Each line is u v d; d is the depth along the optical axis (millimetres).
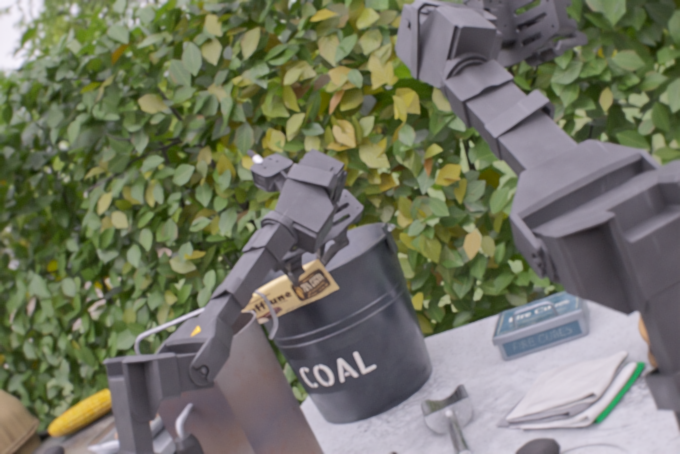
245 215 1620
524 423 914
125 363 664
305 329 1134
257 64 1469
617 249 371
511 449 887
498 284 1451
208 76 1664
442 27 583
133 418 663
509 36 695
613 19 1232
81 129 1658
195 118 1566
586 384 914
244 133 1539
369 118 1412
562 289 1450
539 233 427
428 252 1456
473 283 1490
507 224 1484
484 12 665
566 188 449
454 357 1257
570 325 1091
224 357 706
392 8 1429
